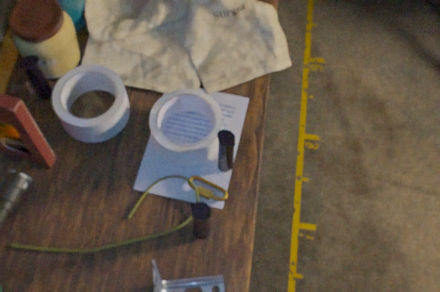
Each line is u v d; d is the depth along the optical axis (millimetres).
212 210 756
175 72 849
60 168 780
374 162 1784
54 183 770
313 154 1793
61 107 767
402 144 1814
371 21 2034
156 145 772
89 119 759
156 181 768
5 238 735
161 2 872
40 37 748
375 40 1996
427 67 1948
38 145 720
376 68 1943
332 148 1803
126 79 841
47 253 727
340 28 2018
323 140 1816
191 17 862
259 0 918
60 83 784
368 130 1835
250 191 769
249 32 877
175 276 716
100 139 793
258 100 834
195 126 811
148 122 814
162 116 789
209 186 770
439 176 1765
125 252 729
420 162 1786
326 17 2039
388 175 1764
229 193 767
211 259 726
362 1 2075
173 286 706
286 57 909
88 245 732
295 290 1601
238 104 829
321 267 1631
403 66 1949
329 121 1847
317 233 1677
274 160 1781
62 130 807
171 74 847
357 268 1632
